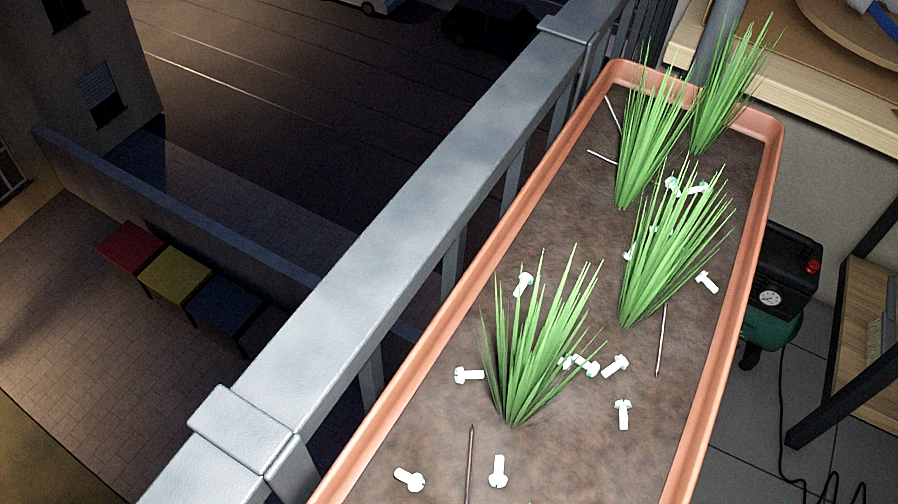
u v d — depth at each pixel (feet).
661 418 1.065
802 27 2.750
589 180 1.448
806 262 3.989
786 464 4.252
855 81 2.474
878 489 4.110
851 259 4.660
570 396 1.087
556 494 0.971
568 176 1.453
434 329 1.089
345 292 0.964
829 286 5.096
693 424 1.060
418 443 1.017
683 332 1.185
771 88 2.449
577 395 1.089
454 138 1.213
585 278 1.260
